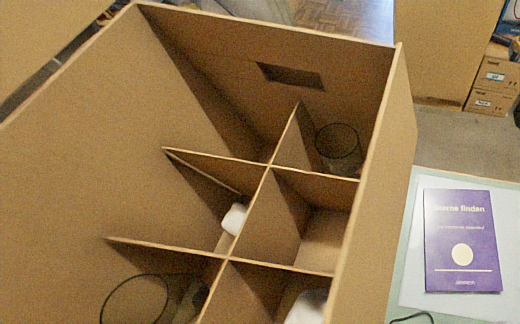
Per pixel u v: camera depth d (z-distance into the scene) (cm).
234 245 25.6
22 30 18.7
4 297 19.7
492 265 42.5
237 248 26.1
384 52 25.5
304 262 41.4
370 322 22.4
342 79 30.0
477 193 47.9
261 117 41.0
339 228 44.1
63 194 22.0
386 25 184.4
